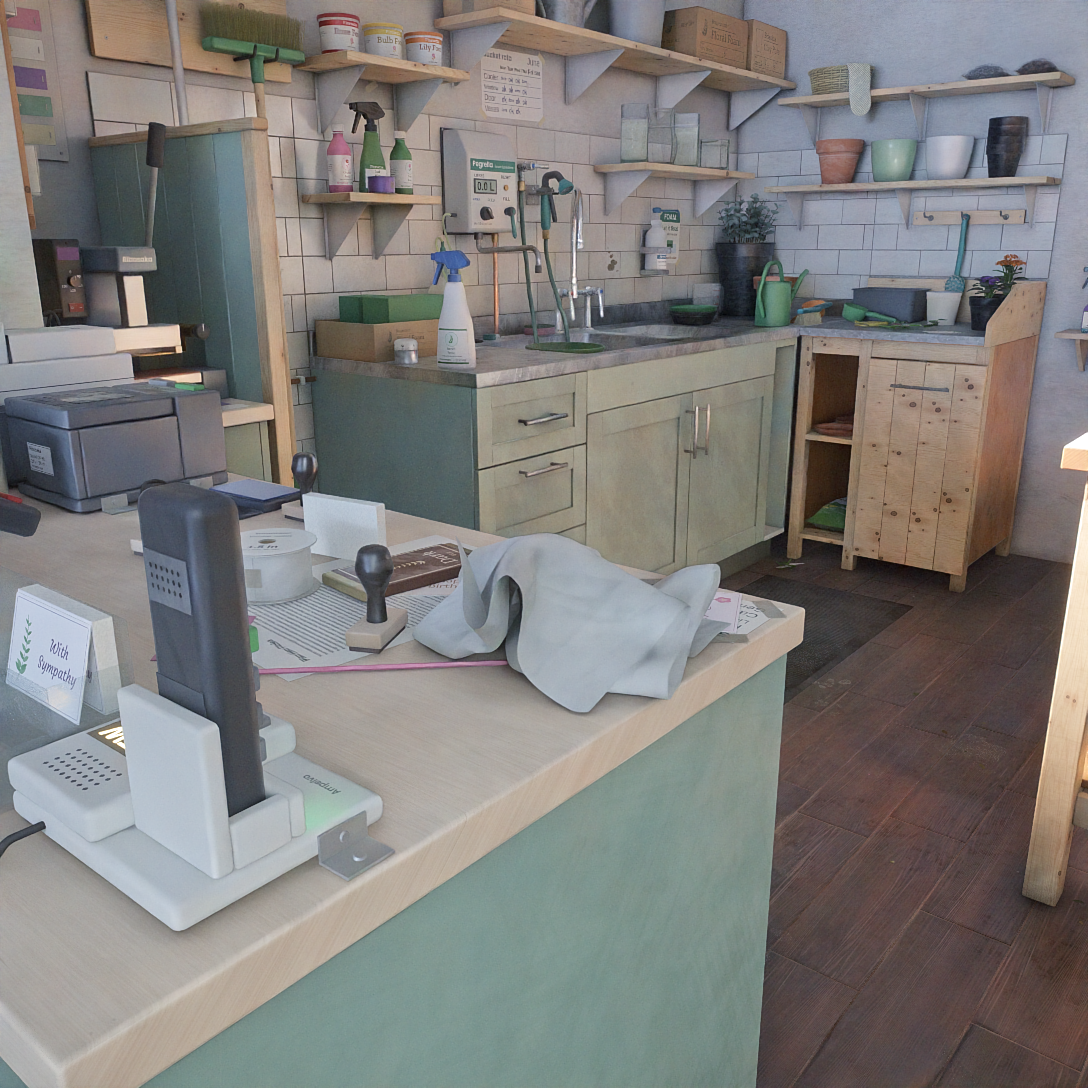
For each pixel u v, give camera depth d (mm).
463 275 3224
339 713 641
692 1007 802
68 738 534
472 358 2507
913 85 3873
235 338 2062
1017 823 2172
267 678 693
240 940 433
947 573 3802
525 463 2639
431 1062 547
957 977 1719
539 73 3335
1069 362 3749
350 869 478
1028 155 3673
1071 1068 1533
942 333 3459
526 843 579
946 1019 1627
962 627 3272
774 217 4339
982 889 1952
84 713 642
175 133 2026
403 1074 530
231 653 438
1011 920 1863
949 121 3822
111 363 1305
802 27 4089
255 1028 442
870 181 4050
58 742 529
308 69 2618
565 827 608
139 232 2198
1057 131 3604
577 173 3568
